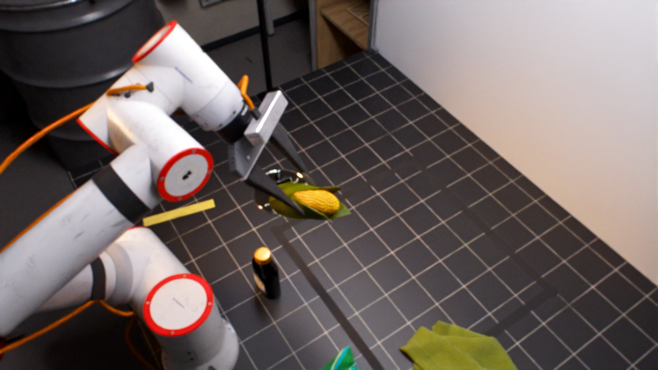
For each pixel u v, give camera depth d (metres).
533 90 1.212
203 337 0.902
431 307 1.122
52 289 0.614
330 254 1.205
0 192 2.292
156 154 0.631
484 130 1.417
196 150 0.642
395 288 1.151
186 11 2.710
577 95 1.116
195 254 1.204
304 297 1.136
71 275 0.624
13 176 2.350
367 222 1.264
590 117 1.113
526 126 1.280
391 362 1.046
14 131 2.531
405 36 1.533
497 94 1.316
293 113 1.508
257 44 2.988
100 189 0.620
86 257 0.623
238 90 0.767
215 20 2.841
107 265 0.894
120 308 1.945
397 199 1.309
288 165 1.380
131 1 1.840
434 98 1.544
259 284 1.107
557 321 1.104
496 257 1.203
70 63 1.845
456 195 1.318
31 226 0.655
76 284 0.841
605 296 1.142
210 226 1.254
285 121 1.487
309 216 0.873
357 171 1.368
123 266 0.906
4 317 0.589
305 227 1.253
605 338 1.081
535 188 1.334
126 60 1.950
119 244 0.937
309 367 1.039
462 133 1.459
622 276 1.173
